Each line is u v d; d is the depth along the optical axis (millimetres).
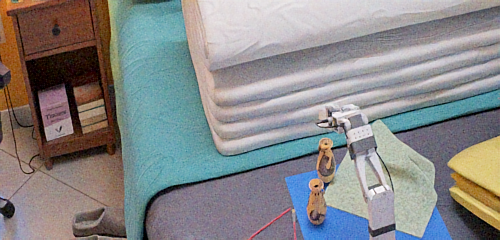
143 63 2616
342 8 2184
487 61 2360
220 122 2266
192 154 2310
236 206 2189
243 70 2262
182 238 2088
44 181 3378
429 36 2309
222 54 2141
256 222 2143
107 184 3337
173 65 2607
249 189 2229
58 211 3249
